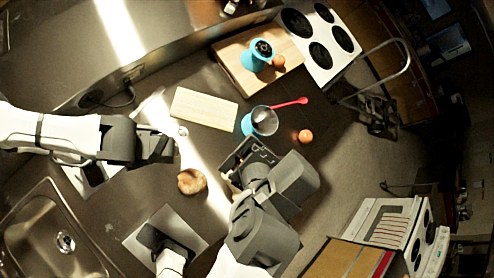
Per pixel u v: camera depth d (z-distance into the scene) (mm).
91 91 487
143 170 613
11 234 364
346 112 2458
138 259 527
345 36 1253
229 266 192
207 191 683
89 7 488
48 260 496
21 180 415
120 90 621
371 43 2715
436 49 2003
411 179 3025
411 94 2621
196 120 711
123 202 565
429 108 2452
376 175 2502
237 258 190
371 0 2261
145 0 576
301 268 1749
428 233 1239
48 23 417
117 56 509
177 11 616
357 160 2369
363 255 1376
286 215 256
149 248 550
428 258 1259
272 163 368
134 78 612
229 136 758
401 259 1109
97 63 480
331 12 1288
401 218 1489
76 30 462
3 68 326
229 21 702
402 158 2960
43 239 518
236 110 779
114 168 562
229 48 790
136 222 567
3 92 325
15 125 162
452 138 3080
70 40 450
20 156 389
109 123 261
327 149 2177
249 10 746
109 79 514
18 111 168
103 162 551
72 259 560
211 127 737
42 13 512
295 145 870
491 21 768
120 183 574
